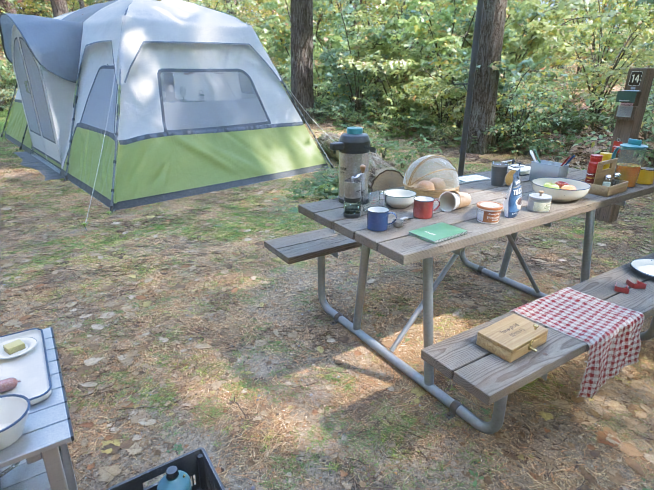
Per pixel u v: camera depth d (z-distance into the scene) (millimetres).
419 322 2602
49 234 3899
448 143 7836
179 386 2087
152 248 3621
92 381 2121
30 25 5575
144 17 5027
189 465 1533
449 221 1920
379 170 4605
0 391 957
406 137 8973
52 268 3266
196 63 5385
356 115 9811
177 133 5099
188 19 5396
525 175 2707
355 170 2077
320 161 6301
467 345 1624
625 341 1799
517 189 1928
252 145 5705
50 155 6350
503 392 1419
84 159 5386
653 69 3828
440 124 7900
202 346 2376
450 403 1941
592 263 3389
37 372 1027
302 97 10900
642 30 8951
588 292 2008
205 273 3197
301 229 4051
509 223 1898
